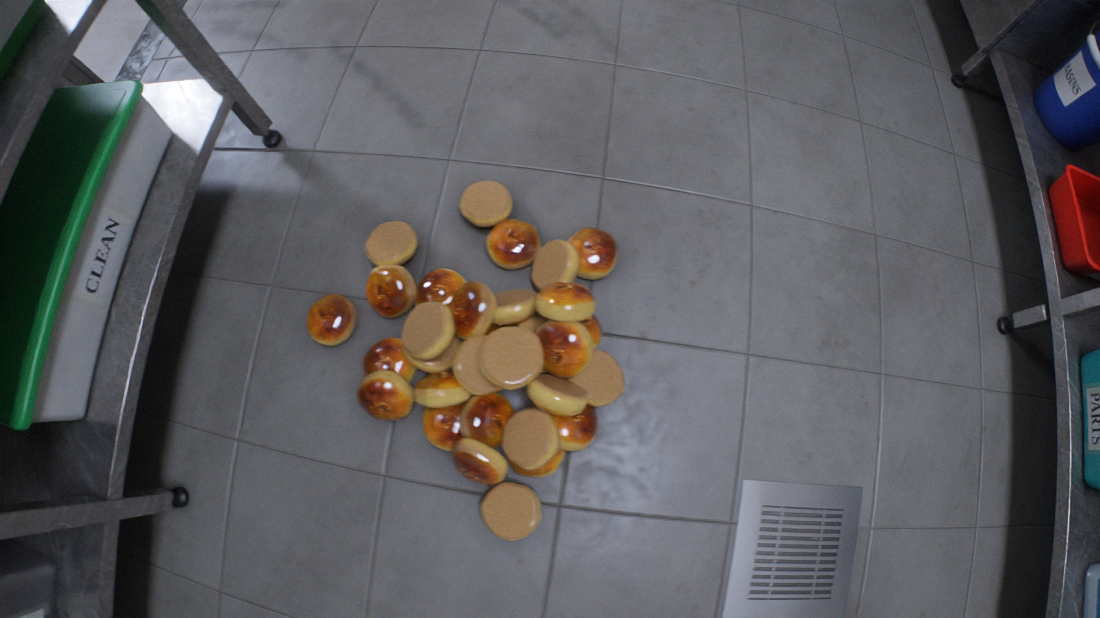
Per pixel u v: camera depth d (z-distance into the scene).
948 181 0.894
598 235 0.806
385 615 0.706
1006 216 0.879
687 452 0.769
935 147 0.914
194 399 0.779
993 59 0.812
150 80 0.950
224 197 0.868
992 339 0.812
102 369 0.590
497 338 0.685
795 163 0.889
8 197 0.517
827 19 0.992
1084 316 0.650
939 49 0.992
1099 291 0.569
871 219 0.865
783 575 0.719
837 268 0.841
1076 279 0.666
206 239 0.848
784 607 0.705
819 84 0.939
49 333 0.483
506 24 0.960
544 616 0.710
